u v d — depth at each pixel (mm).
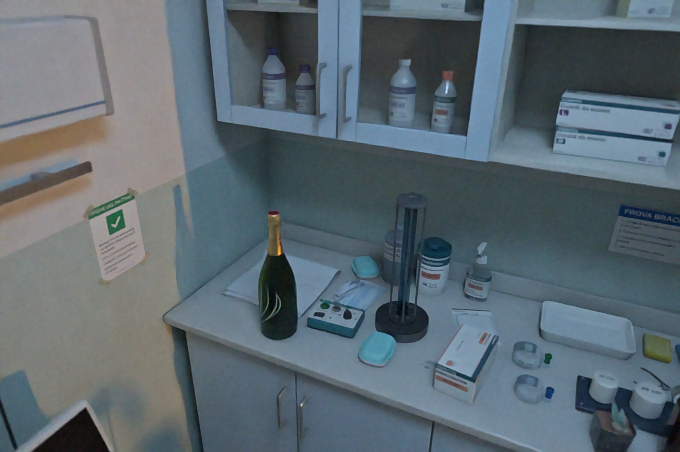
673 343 1449
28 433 1189
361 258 1794
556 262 1568
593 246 1499
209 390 1625
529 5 1224
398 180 1696
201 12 1425
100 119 1193
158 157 1388
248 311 1559
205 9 1437
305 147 1806
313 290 1650
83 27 1013
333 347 1413
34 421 1197
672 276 1435
